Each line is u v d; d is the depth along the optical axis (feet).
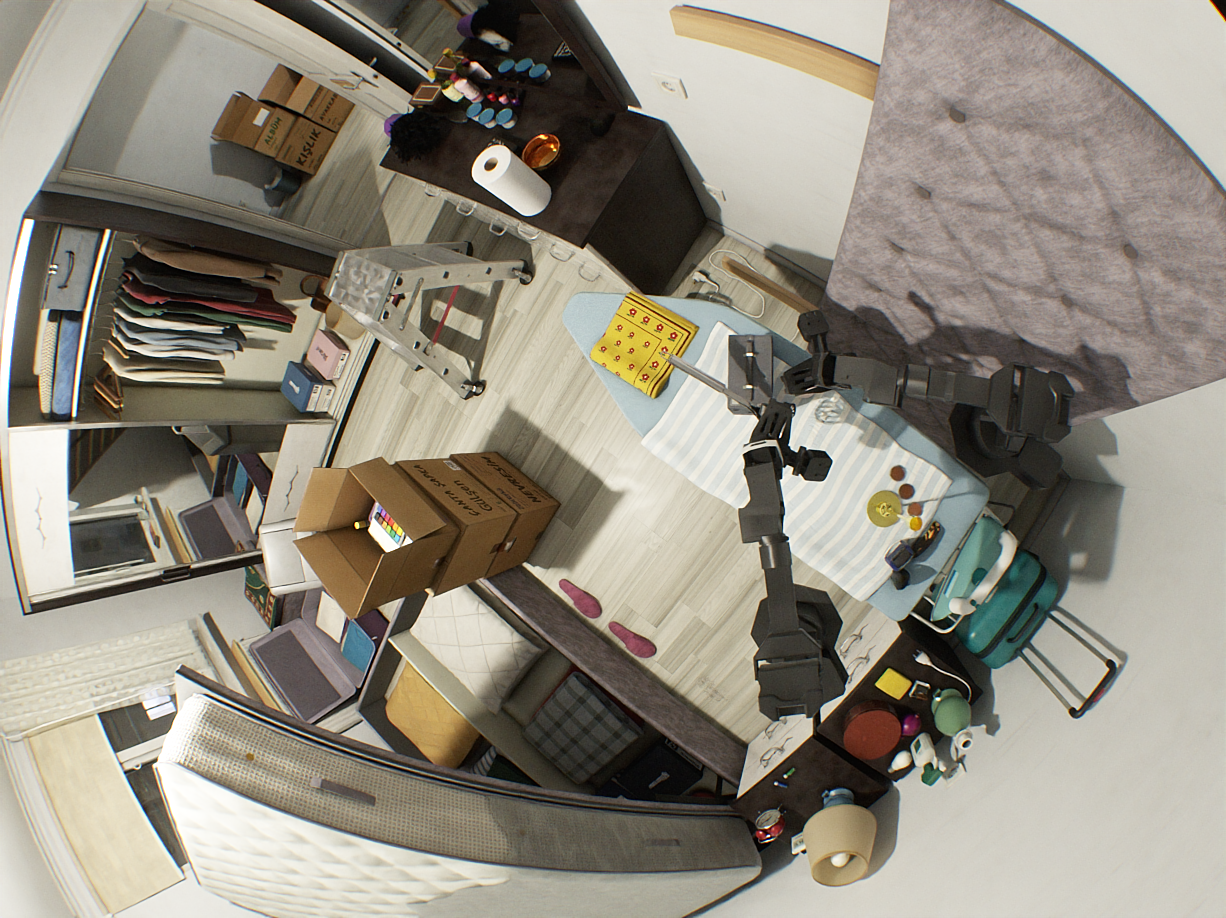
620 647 7.101
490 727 7.298
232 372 7.656
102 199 3.410
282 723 3.097
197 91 5.678
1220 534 1.339
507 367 7.450
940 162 1.549
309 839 2.673
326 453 8.929
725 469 3.474
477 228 7.493
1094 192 0.925
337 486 4.867
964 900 1.969
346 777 3.111
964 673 4.044
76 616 5.478
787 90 2.238
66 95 1.667
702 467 3.533
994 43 0.744
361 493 5.290
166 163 6.345
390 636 7.764
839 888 3.465
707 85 2.687
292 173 9.327
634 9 2.082
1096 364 1.674
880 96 1.463
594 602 7.095
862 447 3.074
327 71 4.336
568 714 6.597
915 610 5.402
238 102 6.253
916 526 2.302
